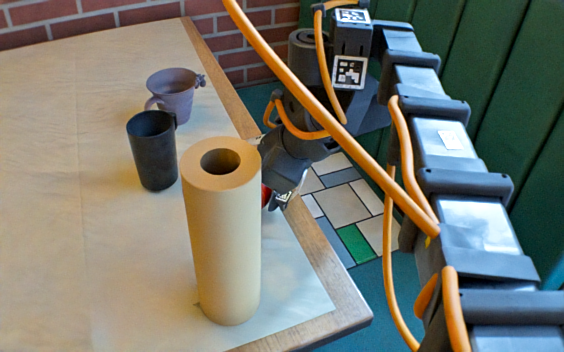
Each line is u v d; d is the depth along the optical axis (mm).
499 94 760
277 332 535
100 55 1115
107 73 1037
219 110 916
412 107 272
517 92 722
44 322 525
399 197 192
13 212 671
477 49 795
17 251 611
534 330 152
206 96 959
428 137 255
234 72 1532
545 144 685
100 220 668
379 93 355
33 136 834
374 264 972
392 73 336
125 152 801
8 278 572
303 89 201
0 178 734
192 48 1147
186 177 408
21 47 1166
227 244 441
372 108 407
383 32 388
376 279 940
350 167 1228
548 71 659
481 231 195
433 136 256
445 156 239
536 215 715
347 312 559
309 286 589
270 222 678
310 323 546
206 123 879
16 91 972
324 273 607
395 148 293
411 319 862
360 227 1055
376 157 1208
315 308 562
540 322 153
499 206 208
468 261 173
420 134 257
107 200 703
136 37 1203
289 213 695
